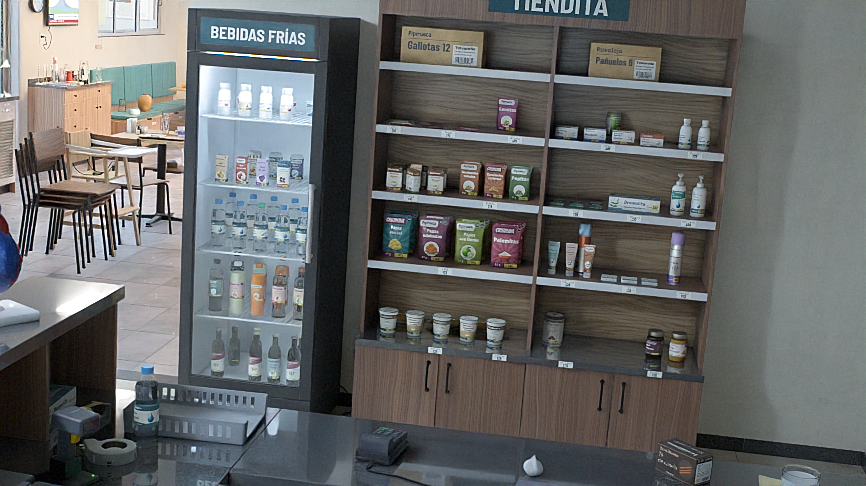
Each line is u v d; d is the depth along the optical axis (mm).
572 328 5651
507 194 5497
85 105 12887
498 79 5480
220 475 2979
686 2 4954
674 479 3161
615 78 5096
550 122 5135
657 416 5208
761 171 5406
